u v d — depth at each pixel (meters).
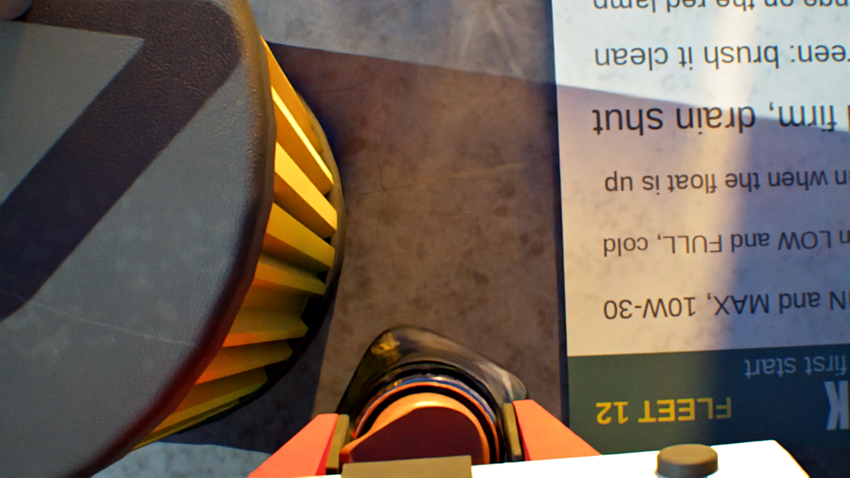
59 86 0.185
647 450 0.360
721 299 0.362
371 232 0.364
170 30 0.186
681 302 0.362
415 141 0.366
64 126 0.185
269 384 0.351
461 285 0.364
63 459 0.182
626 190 0.364
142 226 0.184
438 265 0.364
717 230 0.363
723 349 0.361
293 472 0.204
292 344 0.350
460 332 0.363
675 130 0.365
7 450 0.182
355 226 0.364
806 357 0.361
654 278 0.362
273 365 0.349
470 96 0.366
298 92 0.355
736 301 0.362
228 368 0.237
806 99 0.365
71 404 0.183
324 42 0.367
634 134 0.365
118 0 0.186
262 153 0.186
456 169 0.365
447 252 0.364
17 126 0.185
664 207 0.363
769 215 0.363
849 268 0.362
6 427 0.183
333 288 0.353
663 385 0.361
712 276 0.362
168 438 0.361
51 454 0.182
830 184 0.364
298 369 0.362
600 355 0.361
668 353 0.361
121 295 0.184
